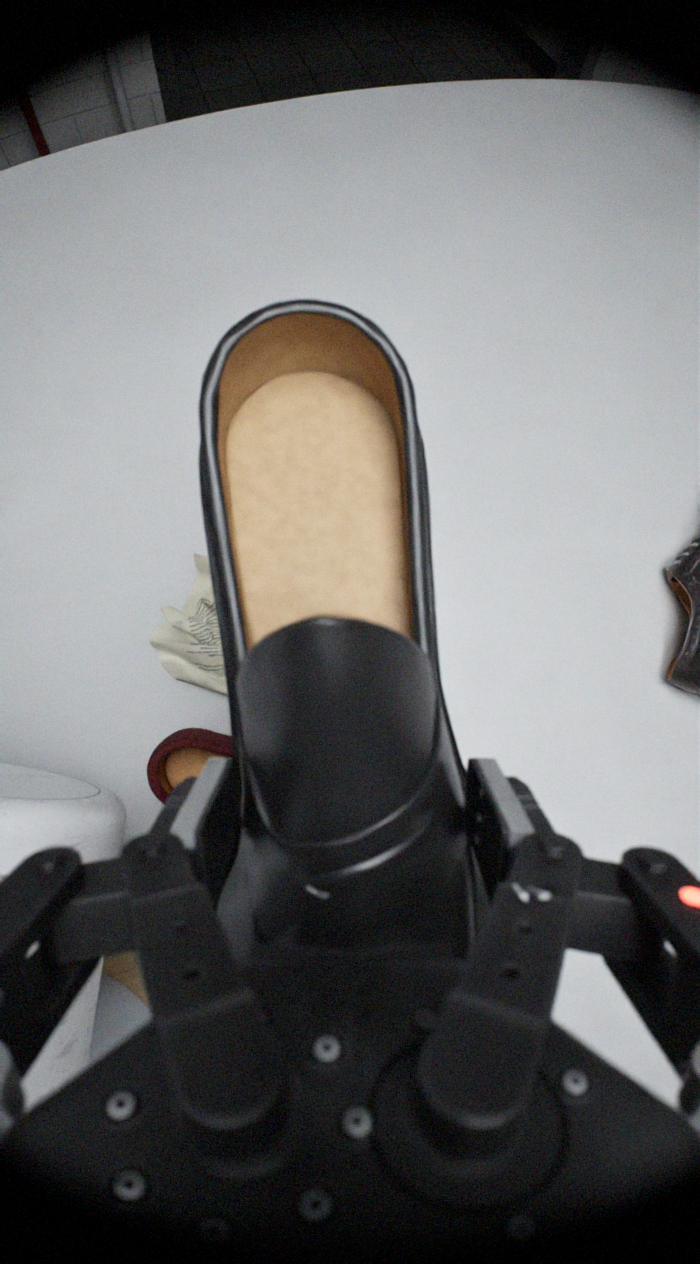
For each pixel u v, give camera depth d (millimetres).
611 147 647
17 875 96
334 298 565
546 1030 69
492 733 491
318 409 184
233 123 610
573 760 491
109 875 105
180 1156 52
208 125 607
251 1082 54
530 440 548
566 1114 57
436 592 512
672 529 541
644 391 570
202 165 593
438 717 145
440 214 598
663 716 504
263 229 578
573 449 550
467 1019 62
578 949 104
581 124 652
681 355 584
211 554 180
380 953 84
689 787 493
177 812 128
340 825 120
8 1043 77
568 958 458
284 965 81
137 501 509
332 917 130
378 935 134
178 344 543
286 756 113
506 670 502
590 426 556
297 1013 72
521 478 540
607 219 617
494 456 542
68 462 512
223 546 156
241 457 180
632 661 512
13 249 556
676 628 521
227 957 75
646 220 622
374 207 594
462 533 525
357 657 100
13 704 467
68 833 225
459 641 505
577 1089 60
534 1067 56
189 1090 53
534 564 524
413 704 120
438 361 558
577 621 516
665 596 527
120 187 580
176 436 524
